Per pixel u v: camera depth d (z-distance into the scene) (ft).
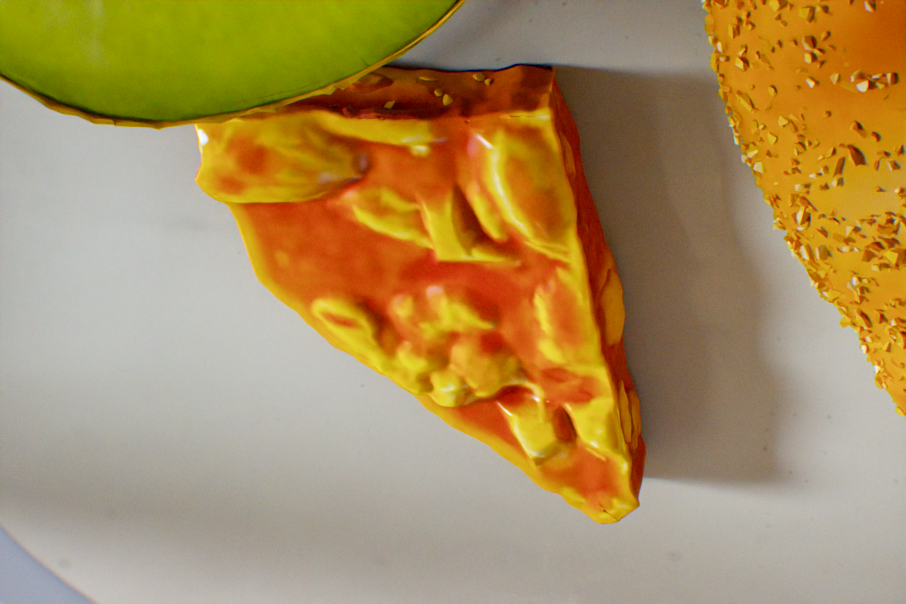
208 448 0.715
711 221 0.641
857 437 0.677
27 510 0.742
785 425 0.678
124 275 0.680
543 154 0.604
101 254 0.677
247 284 0.676
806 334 0.658
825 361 0.663
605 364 0.642
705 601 0.723
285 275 0.640
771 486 0.693
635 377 0.676
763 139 0.467
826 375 0.666
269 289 0.643
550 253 0.623
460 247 0.621
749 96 0.463
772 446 0.684
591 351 0.637
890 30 0.427
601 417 0.649
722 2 0.460
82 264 0.680
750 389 0.672
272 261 0.637
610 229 0.647
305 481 0.717
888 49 0.430
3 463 0.731
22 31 0.493
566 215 0.614
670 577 0.720
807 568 0.710
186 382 0.701
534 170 0.604
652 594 0.725
